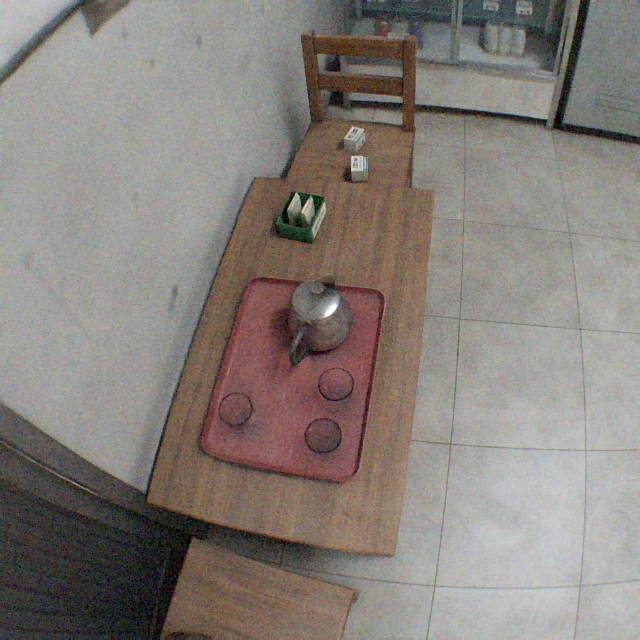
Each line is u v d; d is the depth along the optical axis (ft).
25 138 1.626
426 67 6.383
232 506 2.612
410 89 4.589
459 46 6.048
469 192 6.097
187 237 3.317
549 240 5.613
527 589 3.402
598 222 5.762
